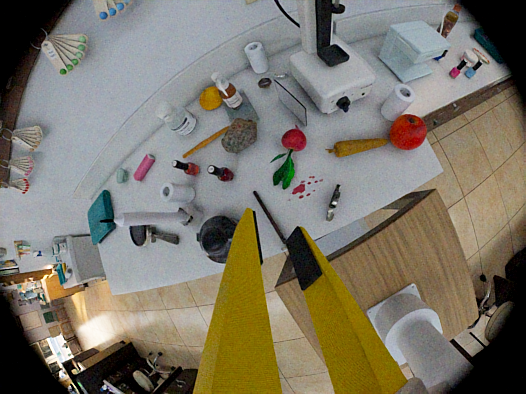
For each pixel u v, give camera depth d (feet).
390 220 1.006
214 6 0.681
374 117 0.942
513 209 1.857
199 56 1.022
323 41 0.716
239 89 1.258
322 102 0.895
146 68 0.900
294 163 1.075
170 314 4.752
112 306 6.010
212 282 4.366
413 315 0.615
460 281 0.685
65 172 1.234
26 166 0.710
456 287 0.690
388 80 1.112
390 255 0.910
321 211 1.000
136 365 4.341
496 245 2.038
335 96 0.830
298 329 3.560
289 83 1.137
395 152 0.888
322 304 0.164
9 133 0.442
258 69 1.166
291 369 3.415
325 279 0.180
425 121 1.438
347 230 2.815
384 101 0.924
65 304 9.783
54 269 3.795
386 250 0.923
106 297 6.214
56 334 7.348
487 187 2.328
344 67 0.798
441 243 0.791
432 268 0.791
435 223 0.824
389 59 1.070
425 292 0.781
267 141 1.142
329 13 0.534
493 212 2.193
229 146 1.037
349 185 0.964
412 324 0.583
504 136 2.043
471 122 2.553
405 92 0.700
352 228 2.792
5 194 0.719
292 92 1.124
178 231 1.292
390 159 0.896
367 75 0.755
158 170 1.427
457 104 1.215
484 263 2.143
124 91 0.966
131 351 5.116
